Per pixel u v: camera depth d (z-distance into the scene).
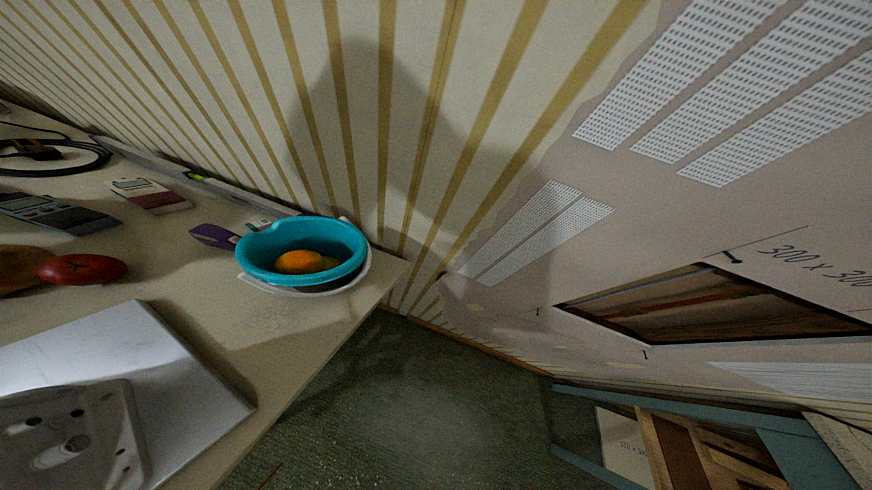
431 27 0.173
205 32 0.243
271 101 0.289
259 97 0.291
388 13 0.175
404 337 1.047
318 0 0.184
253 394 0.258
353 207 0.434
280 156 0.381
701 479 0.583
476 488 0.727
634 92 0.162
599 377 0.798
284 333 0.315
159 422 0.213
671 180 0.201
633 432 0.982
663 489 0.547
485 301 0.591
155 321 0.273
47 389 0.203
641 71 0.152
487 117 0.212
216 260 0.372
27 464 0.152
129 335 0.257
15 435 0.157
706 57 0.138
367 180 0.352
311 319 0.339
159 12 0.242
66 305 0.275
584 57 0.157
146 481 0.185
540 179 0.246
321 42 0.209
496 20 0.157
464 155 0.254
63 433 0.180
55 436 0.175
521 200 0.278
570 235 0.296
